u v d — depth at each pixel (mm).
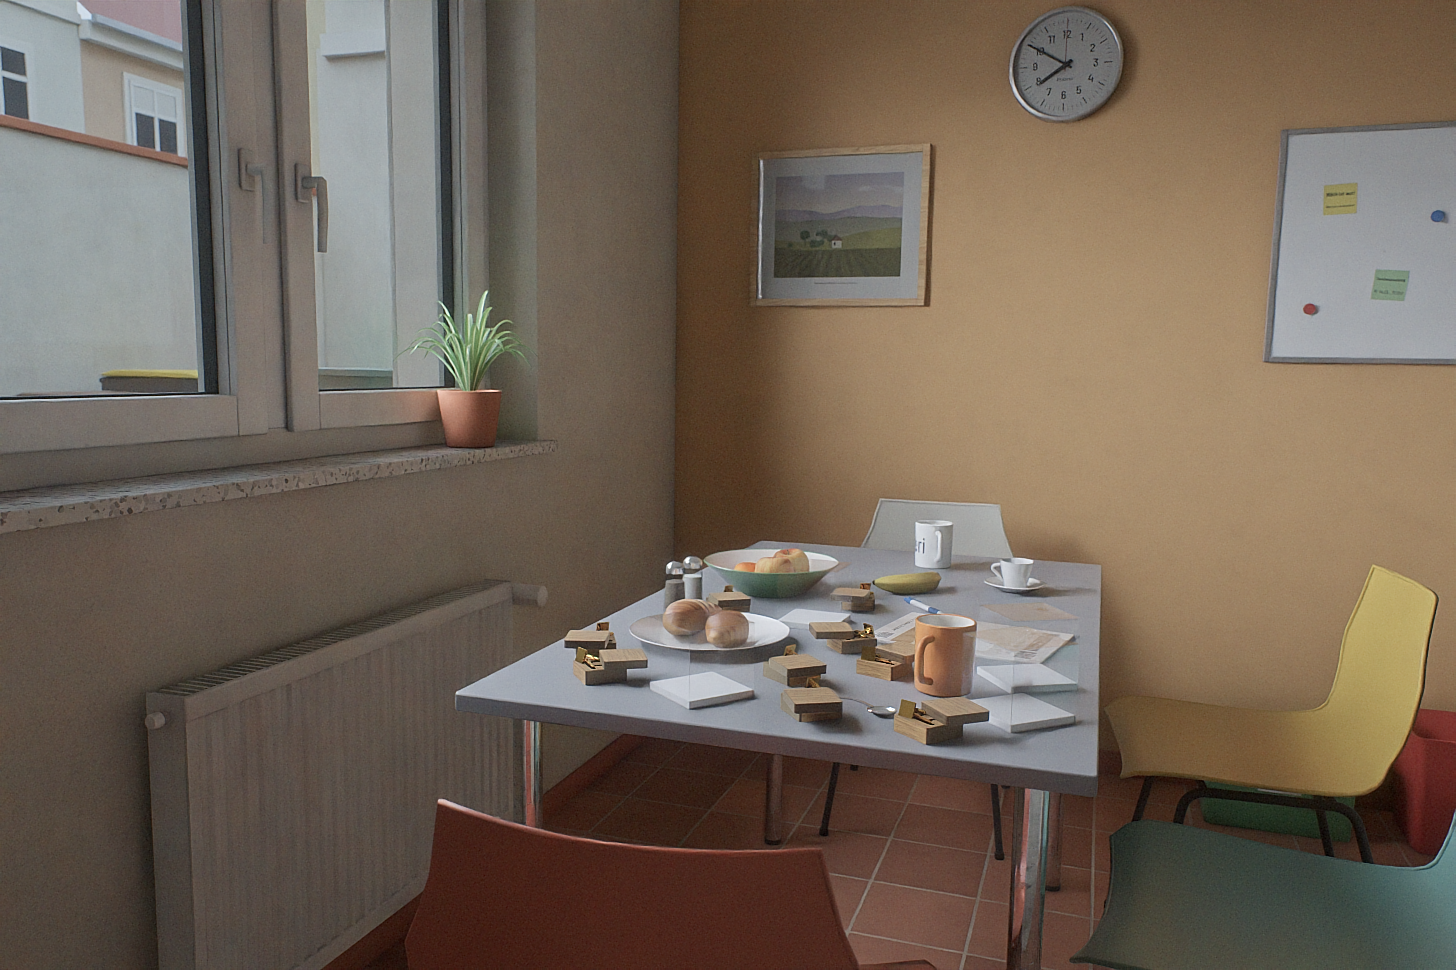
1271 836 2784
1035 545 3188
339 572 1991
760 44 3282
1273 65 2856
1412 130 2763
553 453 2742
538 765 1470
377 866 1985
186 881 1576
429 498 2245
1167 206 2974
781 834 2740
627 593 3228
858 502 3344
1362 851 1883
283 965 1767
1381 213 2805
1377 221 2809
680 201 3419
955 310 3186
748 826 2783
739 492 3465
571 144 2741
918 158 3161
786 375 3372
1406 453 2857
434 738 2143
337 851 1877
